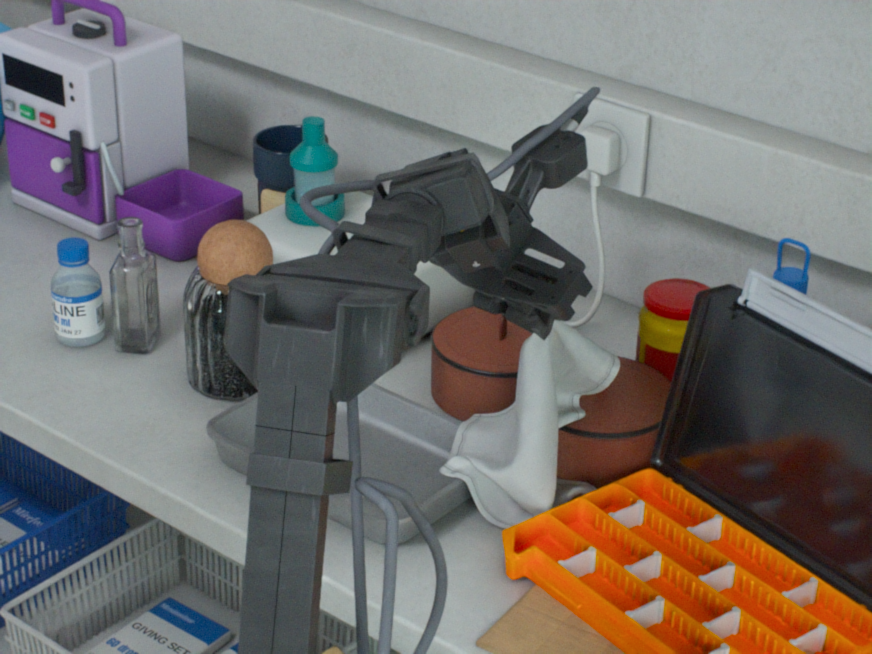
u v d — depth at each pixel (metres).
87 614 2.230
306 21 1.928
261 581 0.997
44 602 2.315
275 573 0.995
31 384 1.678
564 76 1.750
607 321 1.805
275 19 1.958
